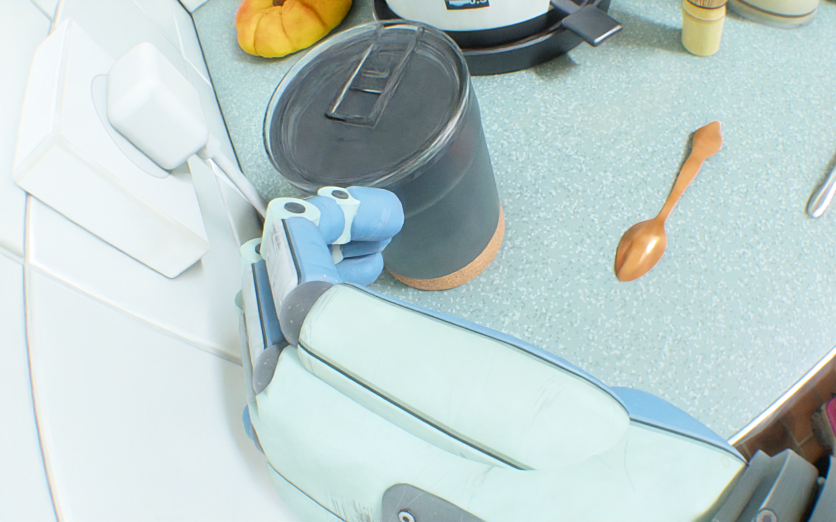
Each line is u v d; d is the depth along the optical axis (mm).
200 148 181
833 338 212
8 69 138
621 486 64
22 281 112
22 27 156
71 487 93
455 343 77
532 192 294
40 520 78
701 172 268
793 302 226
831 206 234
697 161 265
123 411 127
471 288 284
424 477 76
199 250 187
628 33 317
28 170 121
